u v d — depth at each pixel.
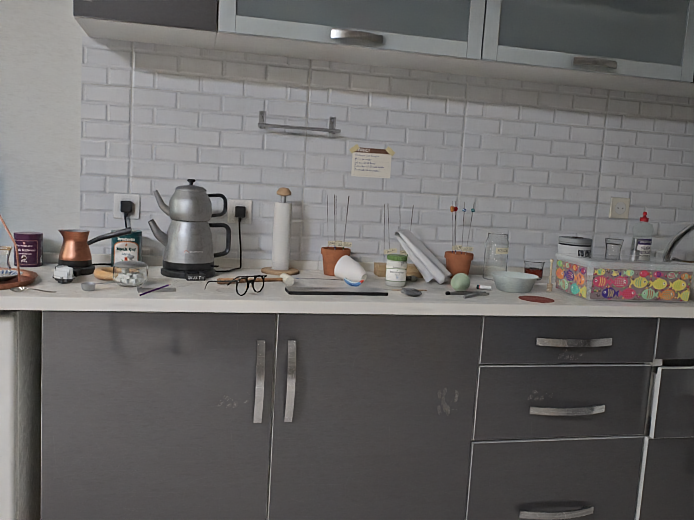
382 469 1.953
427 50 2.108
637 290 2.139
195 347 1.782
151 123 2.245
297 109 2.350
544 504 2.095
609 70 2.260
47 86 2.164
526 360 2.015
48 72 2.159
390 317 1.897
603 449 2.119
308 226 2.413
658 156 2.703
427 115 2.460
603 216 2.681
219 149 2.307
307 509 1.916
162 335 1.758
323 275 2.308
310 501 1.915
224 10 1.954
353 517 1.952
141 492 1.800
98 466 1.765
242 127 2.315
